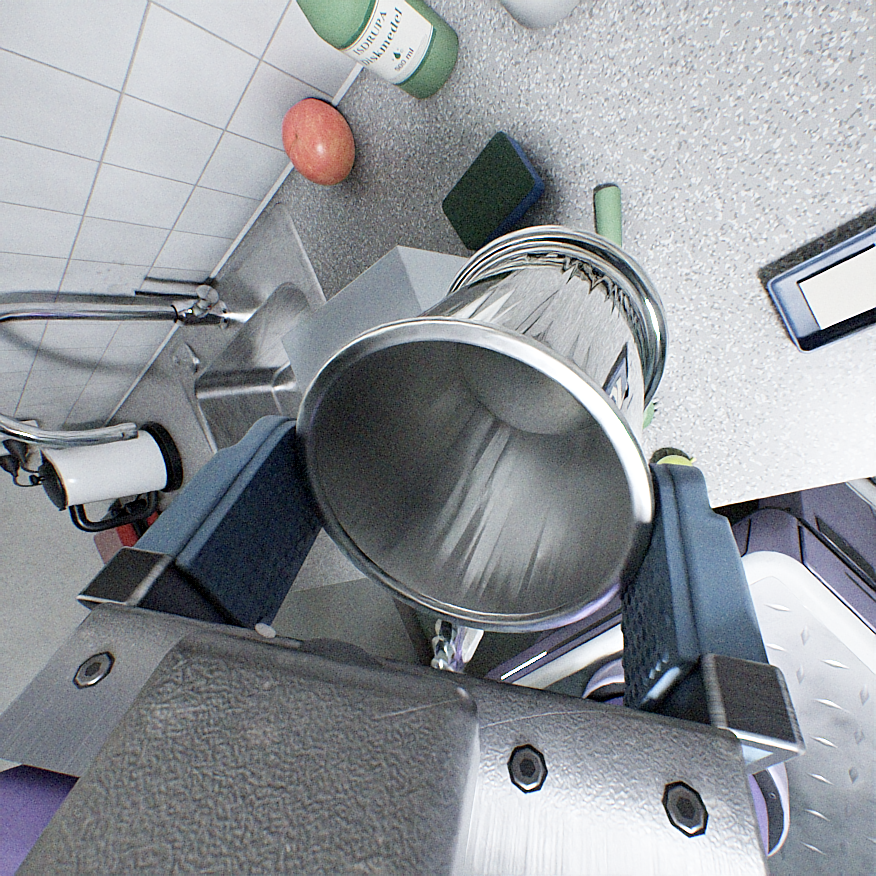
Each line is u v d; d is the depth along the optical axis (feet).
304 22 1.499
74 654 0.211
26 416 3.483
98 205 1.869
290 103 1.754
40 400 3.315
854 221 1.076
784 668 1.281
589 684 1.578
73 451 3.170
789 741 0.194
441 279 1.138
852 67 1.024
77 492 3.116
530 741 0.181
